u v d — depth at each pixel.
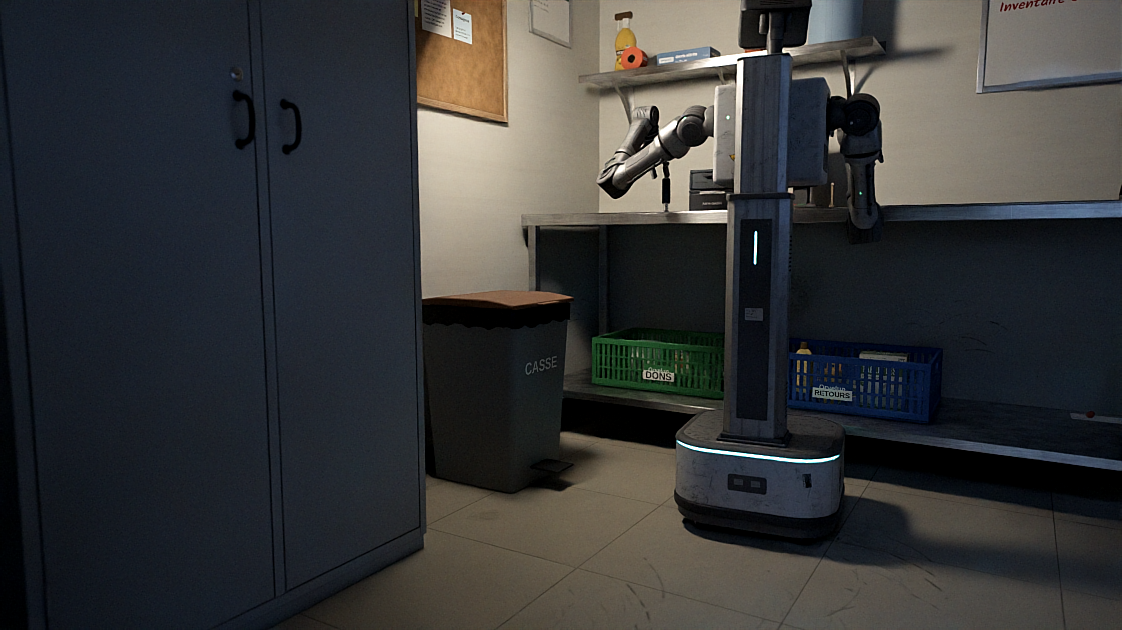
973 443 2.228
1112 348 2.583
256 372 1.488
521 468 2.378
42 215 1.155
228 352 1.433
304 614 1.617
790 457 1.895
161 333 1.321
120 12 1.237
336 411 1.669
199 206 1.368
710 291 3.319
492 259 2.875
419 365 1.892
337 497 1.685
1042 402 2.703
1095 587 1.743
